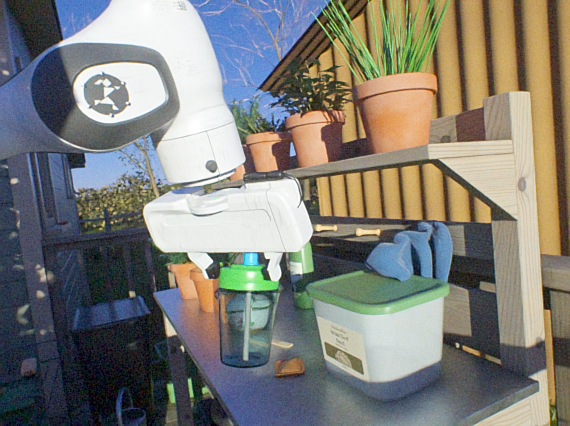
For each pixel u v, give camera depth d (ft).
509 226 1.842
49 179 10.005
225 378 2.129
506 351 1.943
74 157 19.966
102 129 0.998
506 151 1.749
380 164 1.812
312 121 2.571
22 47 8.626
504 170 1.746
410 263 2.241
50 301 6.874
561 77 5.486
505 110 1.786
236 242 1.417
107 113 0.995
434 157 1.556
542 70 5.682
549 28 5.571
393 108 1.882
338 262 3.327
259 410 1.788
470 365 2.011
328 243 3.652
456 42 6.469
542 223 5.875
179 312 3.439
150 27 1.083
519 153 1.790
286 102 2.854
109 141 1.038
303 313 3.086
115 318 6.054
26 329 6.726
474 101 6.319
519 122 1.786
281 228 1.313
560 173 5.685
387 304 1.667
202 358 2.420
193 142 1.214
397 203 7.599
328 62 8.279
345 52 7.969
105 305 6.897
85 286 7.168
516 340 1.887
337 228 3.271
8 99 1.179
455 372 1.956
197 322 3.119
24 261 6.643
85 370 5.774
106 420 5.406
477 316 2.130
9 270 6.604
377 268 2.126
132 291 7.527
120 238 7.394
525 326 1.839
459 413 1.622
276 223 1.312
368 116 1.975
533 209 1.844
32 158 7.562
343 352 1.899
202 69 1.178
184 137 1.206
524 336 1.847
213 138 1.235
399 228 2.593
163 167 1.301
